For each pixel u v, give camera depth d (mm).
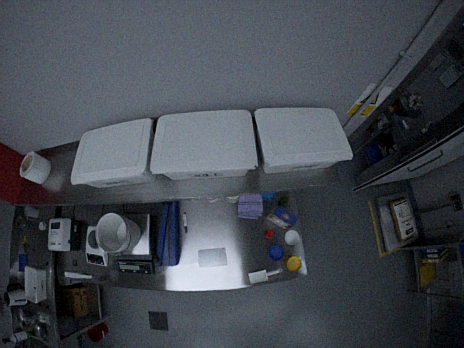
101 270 917
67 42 231
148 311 1505
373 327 1379
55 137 515
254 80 455
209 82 447
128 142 472
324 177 575
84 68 310
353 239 1847
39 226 953
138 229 917
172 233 976
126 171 437
